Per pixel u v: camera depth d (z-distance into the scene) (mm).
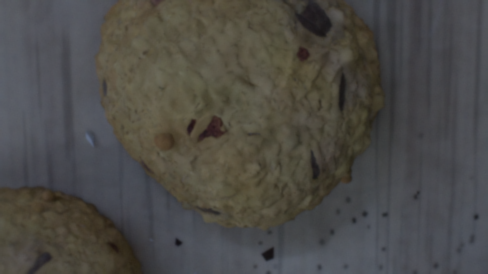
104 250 317
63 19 319
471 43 336
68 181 331
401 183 344
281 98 302
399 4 330
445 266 353
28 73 322
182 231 339
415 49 334
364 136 318
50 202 320
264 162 307
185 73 298
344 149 315
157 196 335
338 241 346
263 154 306
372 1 329
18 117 325
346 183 328
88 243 315
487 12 334
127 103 303
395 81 336
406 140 341
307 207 324
